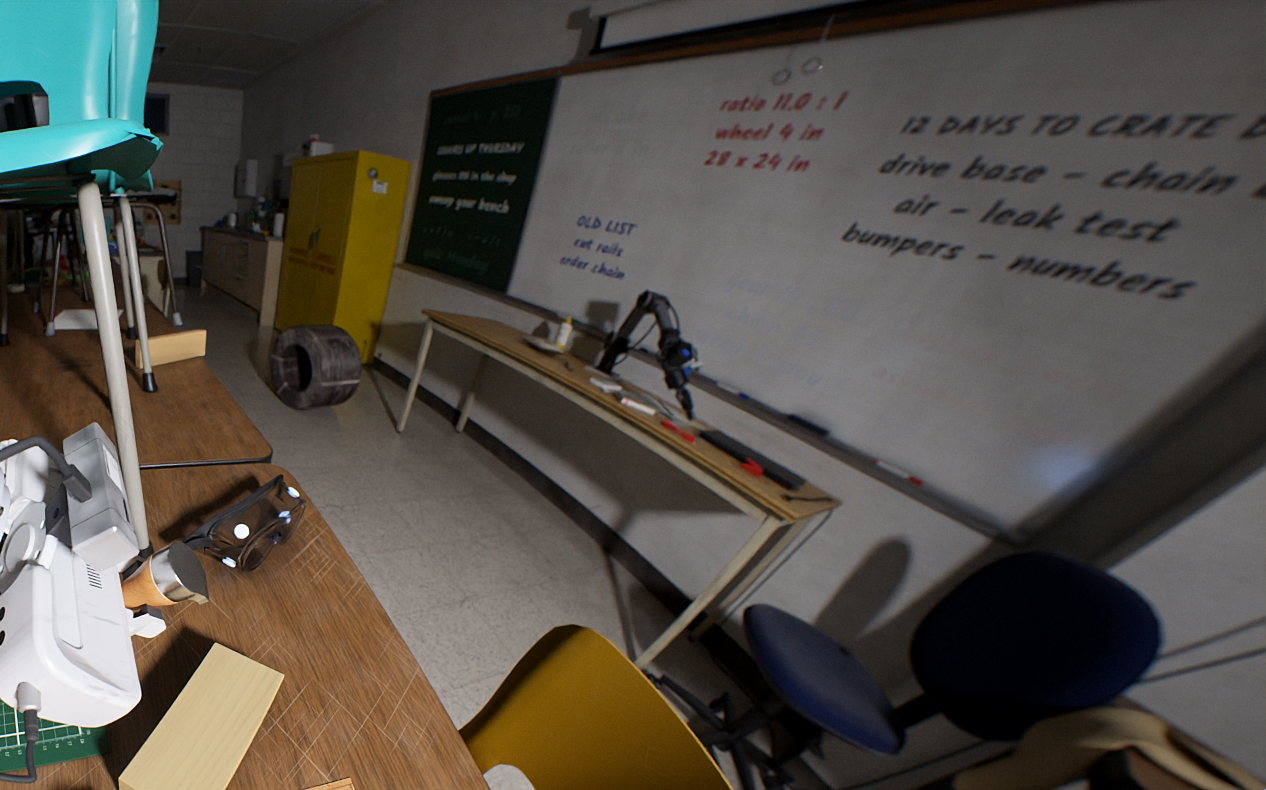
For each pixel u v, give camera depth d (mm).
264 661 390
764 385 827
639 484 1376
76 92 468
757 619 646
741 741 679
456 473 2069
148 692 367
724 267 874
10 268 2716
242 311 4841
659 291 1139
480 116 1738
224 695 323
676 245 1021
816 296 624
